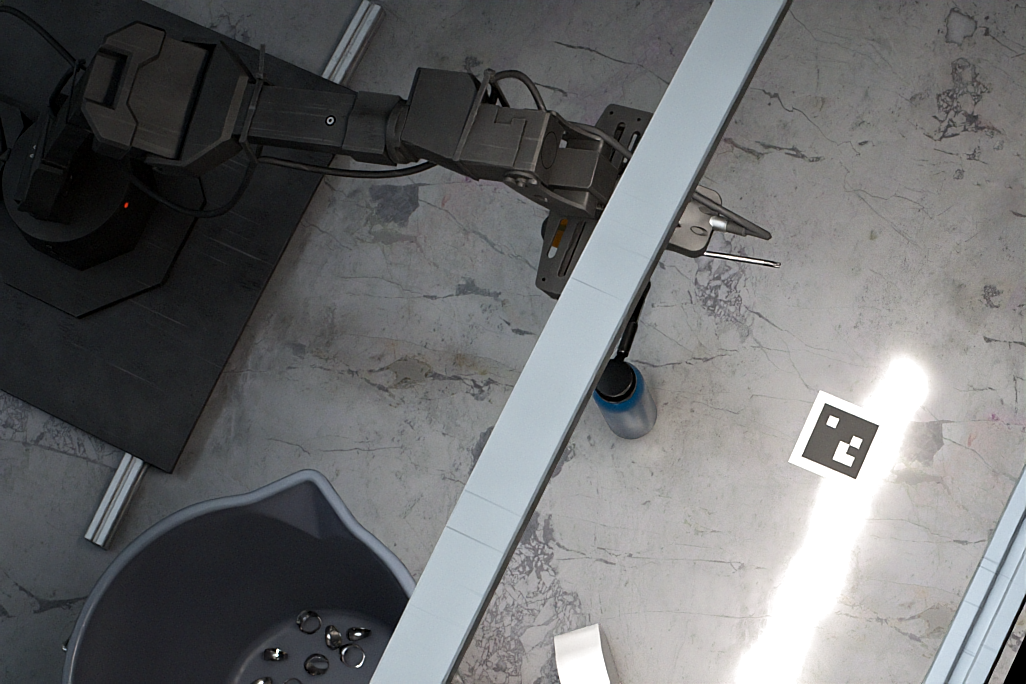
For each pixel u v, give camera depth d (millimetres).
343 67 2112
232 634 2022
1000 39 2132
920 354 2095
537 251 2109
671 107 1256
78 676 1795
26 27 2114
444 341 2099
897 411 2088
